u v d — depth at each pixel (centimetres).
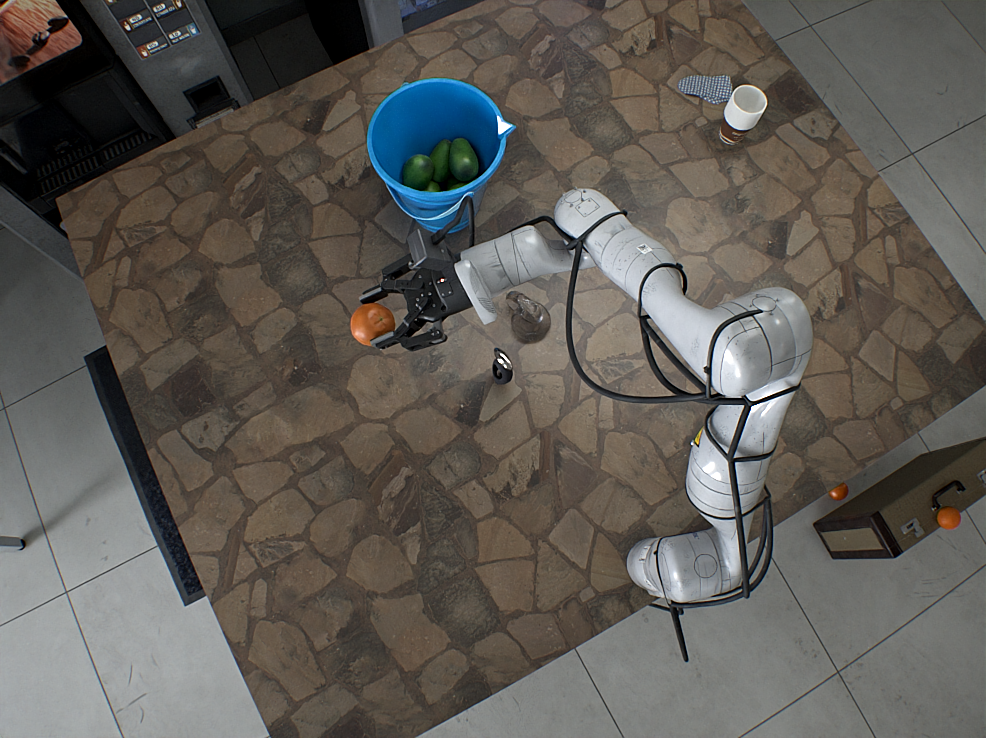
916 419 132.1
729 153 148.4
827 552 209.9
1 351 226.4
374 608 122.1
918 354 135.9
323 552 124.7
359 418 131.7
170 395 132.6
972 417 222.1
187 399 132.4
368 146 119.8
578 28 157.4
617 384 133.8
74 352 226.5
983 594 205.8
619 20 158.2
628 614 122.0
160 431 130.6
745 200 145.2
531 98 151.8
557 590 123.2
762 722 196.1
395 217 143.4
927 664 200.0
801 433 131.3
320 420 131.5
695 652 201.8
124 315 137.1
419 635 120.8
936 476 179.7
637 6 159.5
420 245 84.2
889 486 198.5
